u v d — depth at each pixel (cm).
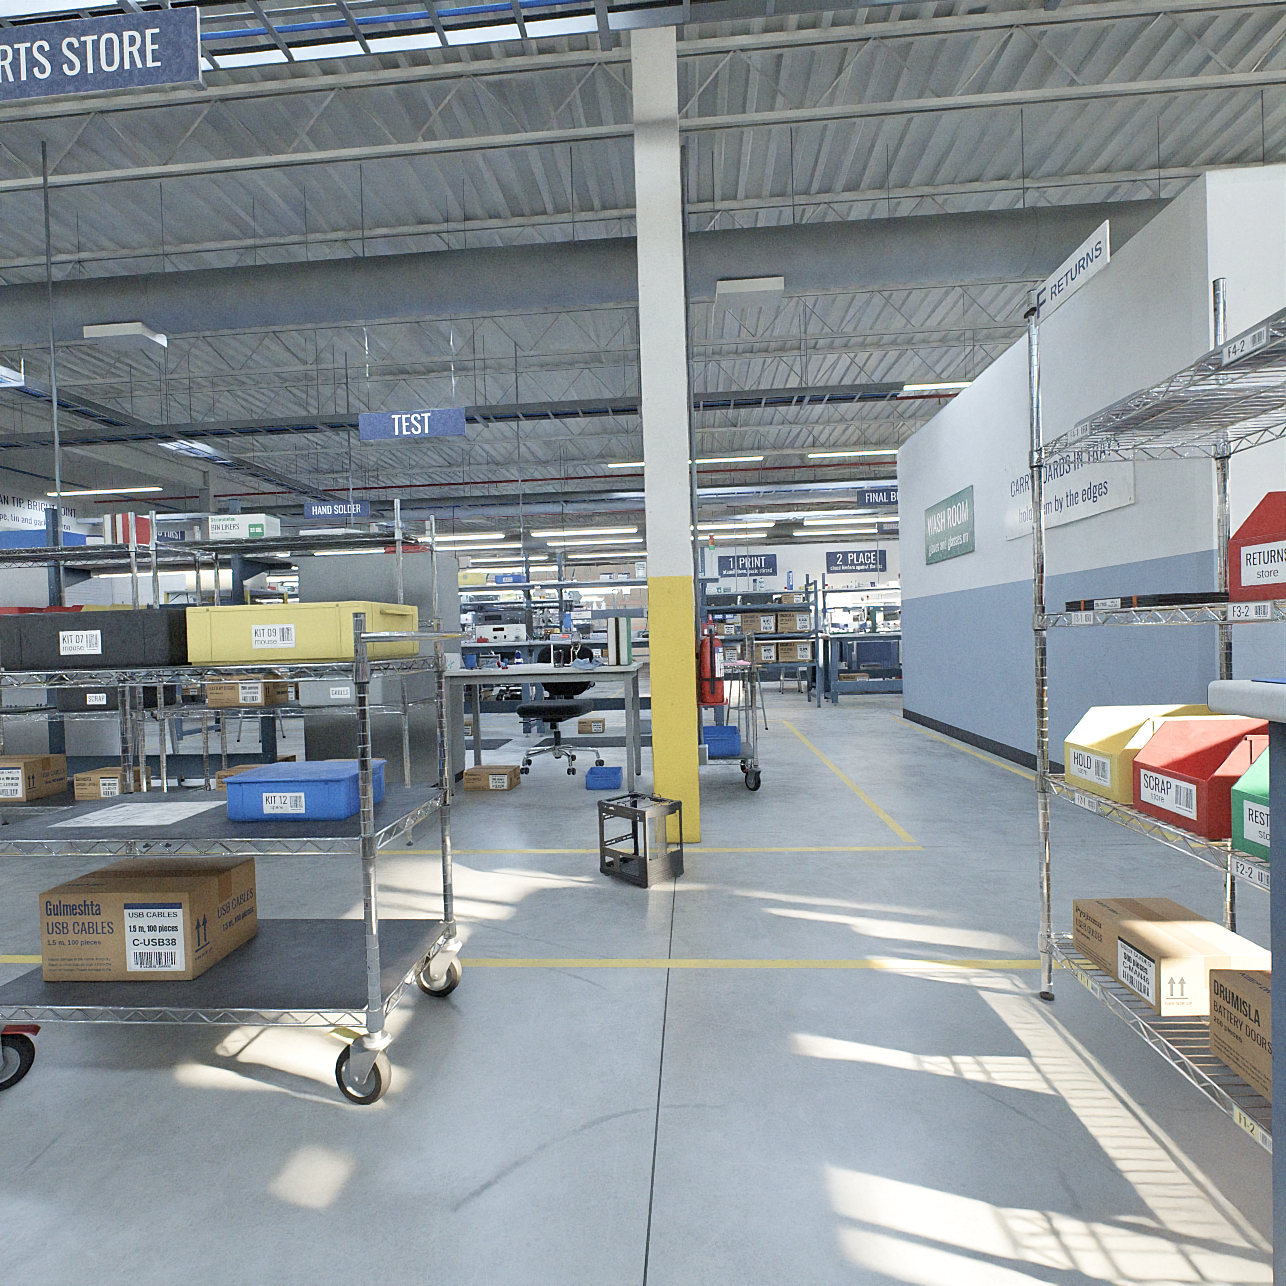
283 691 357.0
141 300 489.6
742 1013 172.7
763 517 1370.9
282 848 326.4
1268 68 461.7
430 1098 144.0
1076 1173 118.8
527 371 938.6
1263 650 287.5
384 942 172.7
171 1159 128.7
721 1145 128.2
